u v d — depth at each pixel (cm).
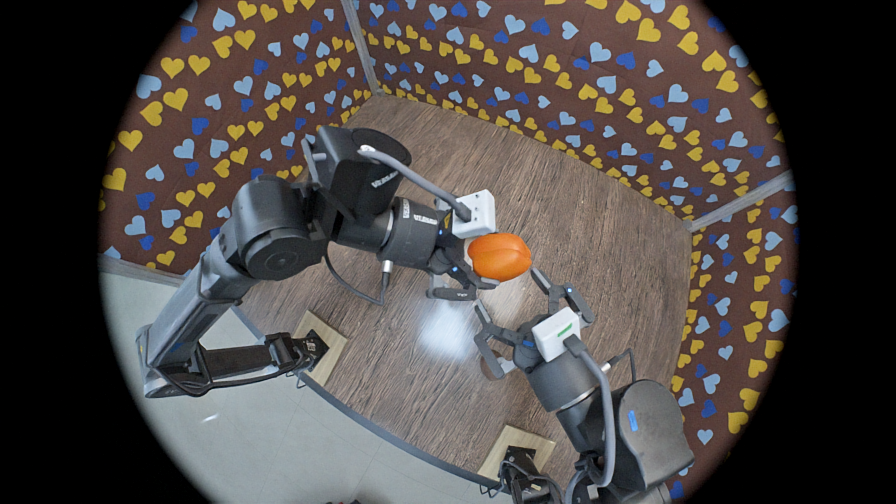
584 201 65.8
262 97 45.6
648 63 32.8
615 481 9.0
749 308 30.0
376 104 84.0
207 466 81.0
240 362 26.9
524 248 28.5
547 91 55.2
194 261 44.6
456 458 43.2
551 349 15.3
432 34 53.2
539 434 44.4
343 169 13.0
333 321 55.8
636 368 48.0
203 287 12.3
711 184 44.4
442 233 22.3
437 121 78.5
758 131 24.4
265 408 103.9
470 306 56.5
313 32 46.8
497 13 40.7
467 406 48.0
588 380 16.2
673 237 60.6
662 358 47.9
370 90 83.7
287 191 15.2
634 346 50.2
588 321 21.6
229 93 36.6
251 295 58.3
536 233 62.6
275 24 36.0
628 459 8.6
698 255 54.6
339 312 56.6
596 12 30.0
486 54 53.2
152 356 10.0
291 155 65.6
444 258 25.1
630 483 7.7
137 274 27.6
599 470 10.6
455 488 89.4
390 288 58.6
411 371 51.4
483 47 51.4
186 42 21.0
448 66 62.4
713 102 28.8
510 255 27.7
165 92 22.7
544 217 64.2
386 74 75.5
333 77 63.8
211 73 29.9
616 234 61.7
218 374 22.1
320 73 58.2
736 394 24.3
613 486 8.8
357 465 94.3
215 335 119.3
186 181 36.0
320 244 15.7
